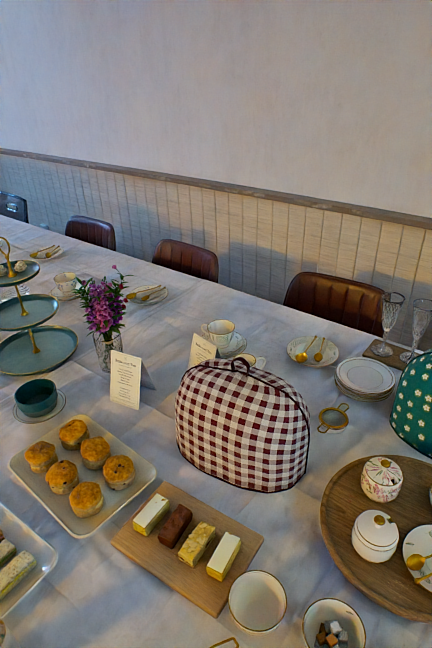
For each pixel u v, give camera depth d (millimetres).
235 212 2375
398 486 821
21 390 1140
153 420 1115
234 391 878
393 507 838
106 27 2395
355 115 1811
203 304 1620
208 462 944
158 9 2147
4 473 981
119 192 2889
